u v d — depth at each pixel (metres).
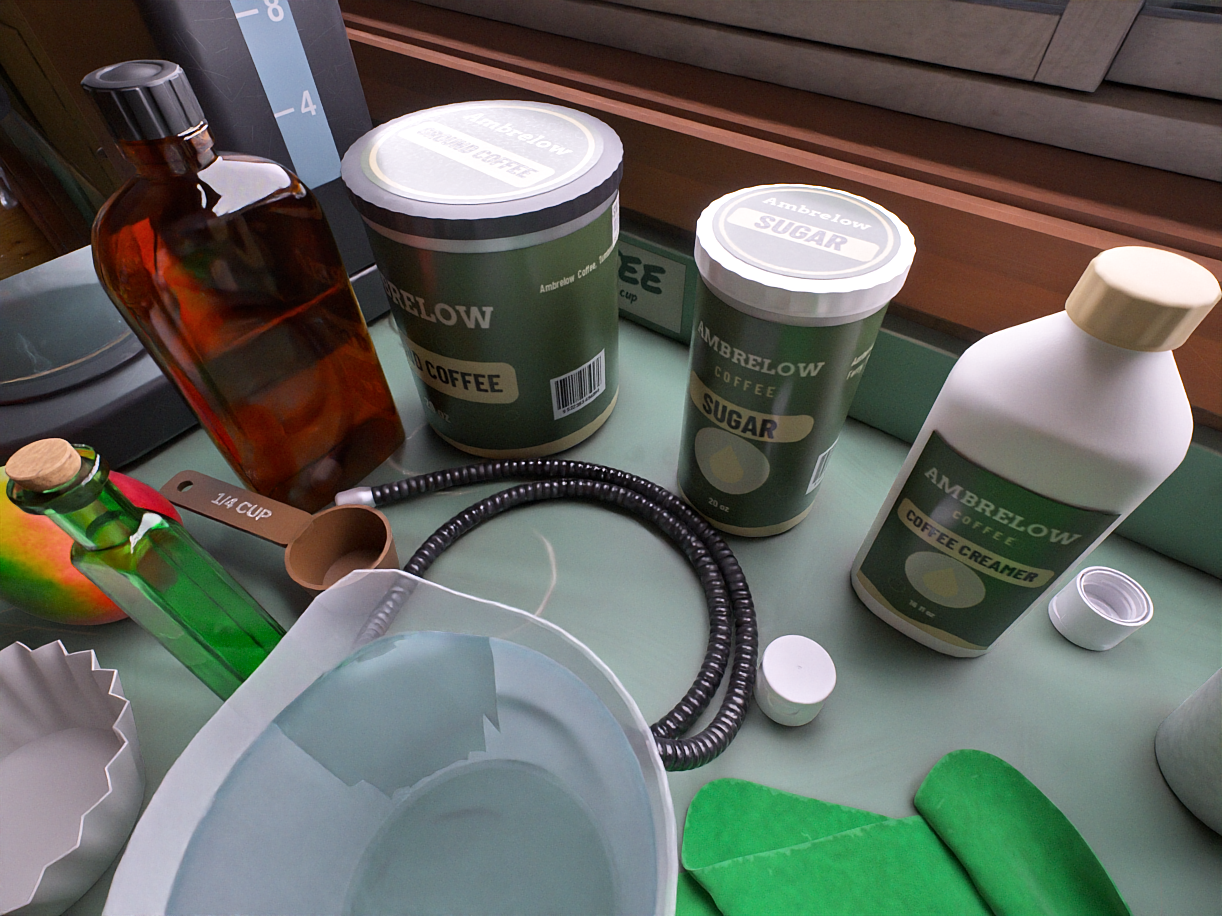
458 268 0.282
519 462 0.369
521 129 0.319
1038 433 0.204
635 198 0.413
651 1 0.409
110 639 0.309
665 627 0.311
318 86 0.365
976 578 0.255
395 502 0.364
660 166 0.387
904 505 0.263
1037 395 0.202
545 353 0.325
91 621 0.286
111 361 0.376
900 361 0.361
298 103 0.360
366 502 0.350
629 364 0.445
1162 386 0.191
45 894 0.208
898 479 0.271
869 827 0.248
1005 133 0.332
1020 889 0.229
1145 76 0.308
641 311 0.464
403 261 0.290
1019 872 0.235
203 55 0.315
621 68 0.412
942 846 0.246
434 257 0.280
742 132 0.356
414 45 0.470
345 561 0.334
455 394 0.345
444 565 0.336
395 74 0.481
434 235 0.268
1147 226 0.273
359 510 0.321
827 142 0.333
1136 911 0.234
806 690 0.263
